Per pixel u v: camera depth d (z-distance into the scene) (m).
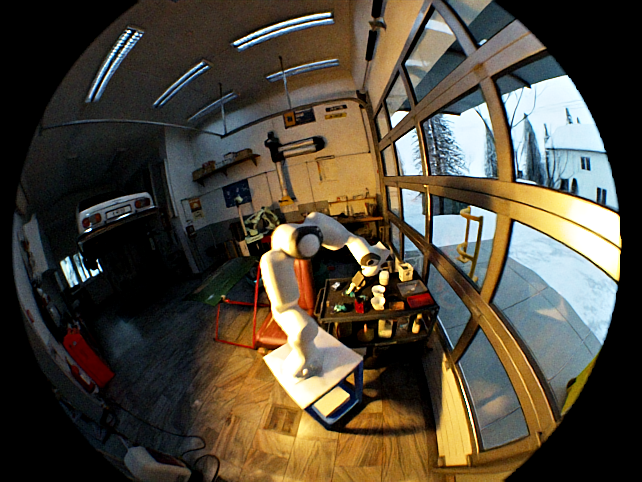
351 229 3.796
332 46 1.581
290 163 3.442
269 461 0.507
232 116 3.123
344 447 0.621
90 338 0.836
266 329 1.467
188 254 3.732
